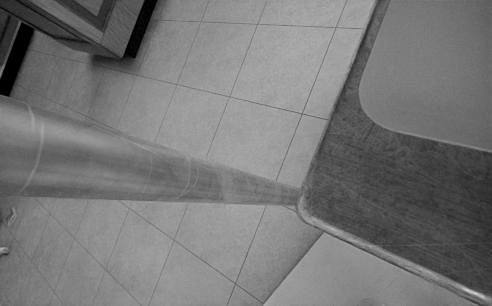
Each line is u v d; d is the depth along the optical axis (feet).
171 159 0.317
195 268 3.100
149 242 3.540
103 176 0.234
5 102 0.178
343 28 2.727
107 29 3.763
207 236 3.097
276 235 2.684
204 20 3.788
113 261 3.826
